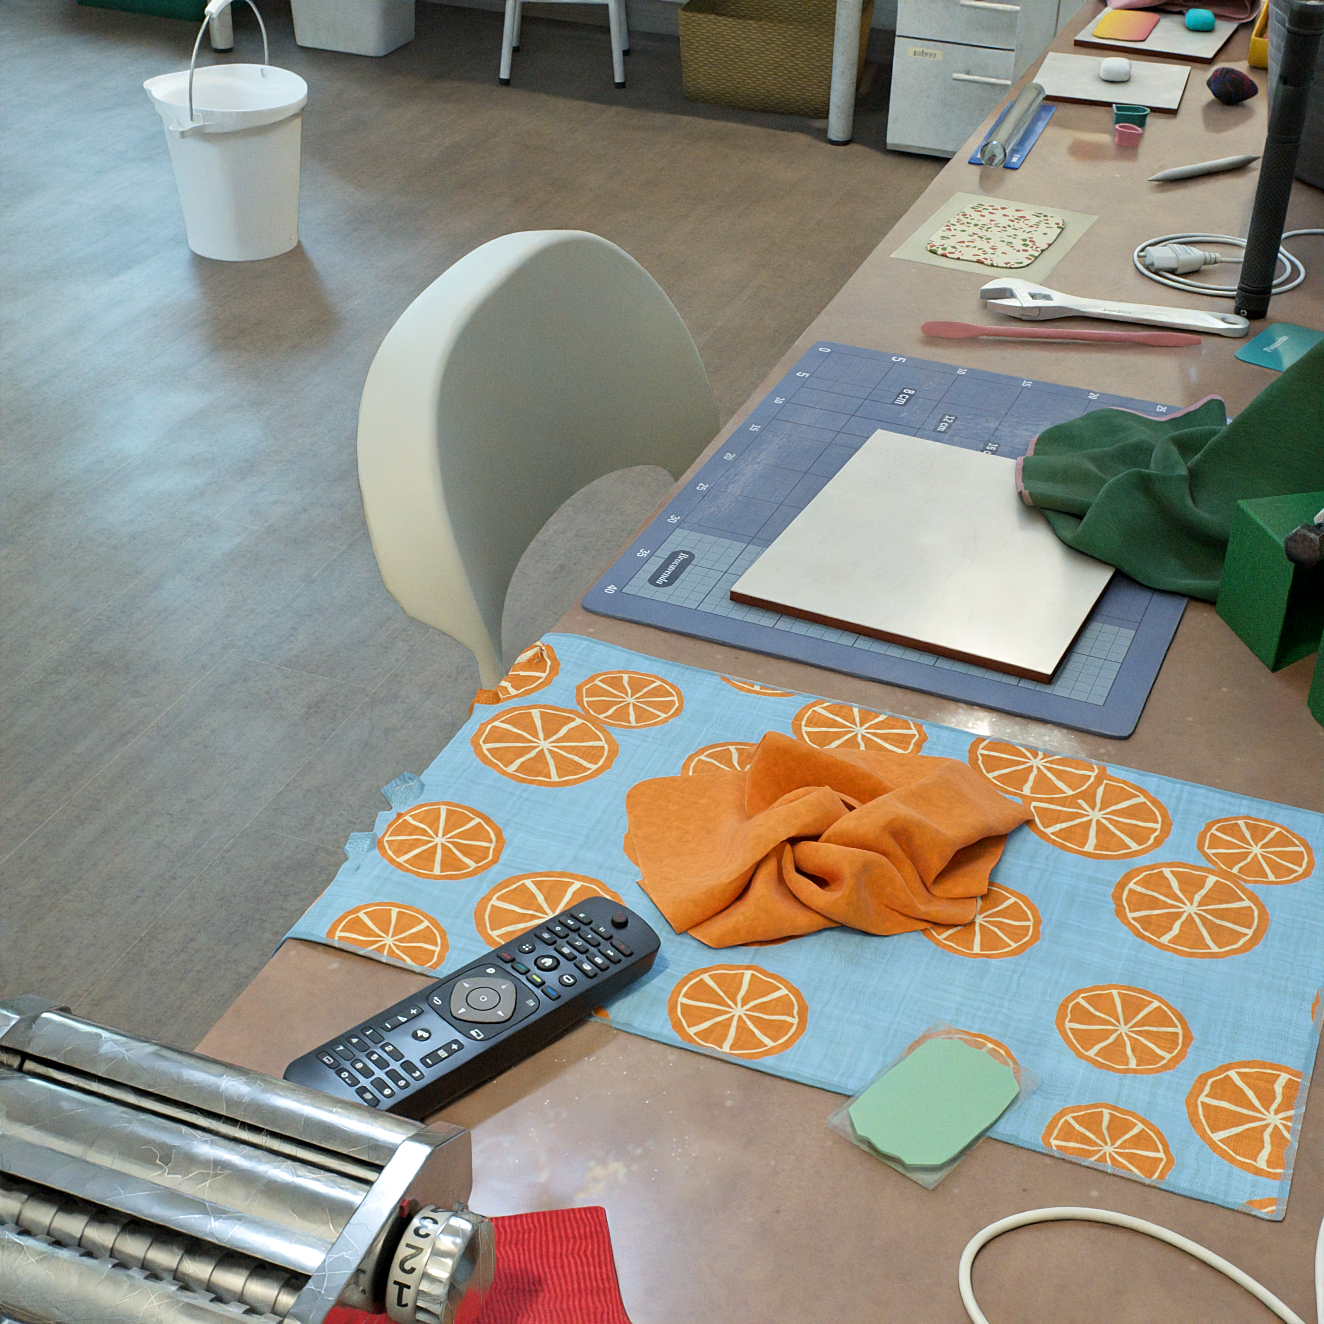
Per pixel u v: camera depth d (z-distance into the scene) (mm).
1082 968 980
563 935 956
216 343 3367
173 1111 731
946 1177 868
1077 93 2120
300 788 2343
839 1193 859
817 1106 901
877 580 1266
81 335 3380
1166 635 1234
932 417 1479
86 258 3659
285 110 3544
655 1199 854
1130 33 2295
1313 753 1139
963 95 4099
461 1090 895
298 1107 716
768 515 1349
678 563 1293
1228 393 1532
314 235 3780
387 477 1321
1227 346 1605
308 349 3356
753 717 1153
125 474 2975
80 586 2707
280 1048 924
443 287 1451
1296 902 1026
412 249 3735
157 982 2063
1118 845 1061
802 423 1466
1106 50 2276
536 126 4334
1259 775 1120
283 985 959
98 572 2739
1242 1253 838
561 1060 921
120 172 4034
